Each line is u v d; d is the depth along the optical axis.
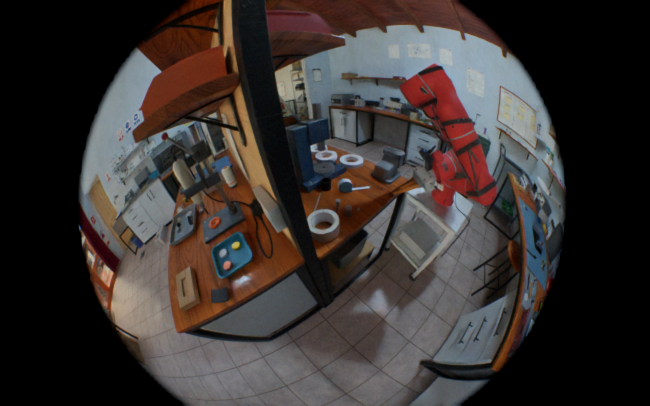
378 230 1.449
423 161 1.972
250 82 0.132
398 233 1.141
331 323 0.881
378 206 0.596
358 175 0.769
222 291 0.332
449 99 0.256
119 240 1.089
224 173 0.656
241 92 0.168
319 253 0.474
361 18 1.117
